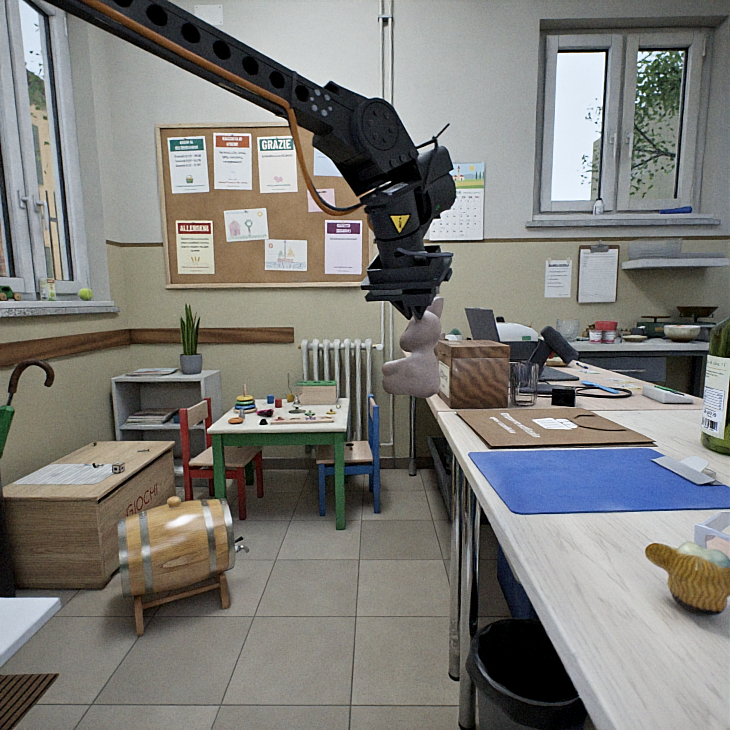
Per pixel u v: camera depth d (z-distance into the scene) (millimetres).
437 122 2547
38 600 419
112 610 1548
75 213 2366
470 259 2645
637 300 2663
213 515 1543
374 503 2219
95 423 2400
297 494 2459
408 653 1345
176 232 2636
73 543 1627
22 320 1908
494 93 2522
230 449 2335
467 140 2558
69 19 2355
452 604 1223
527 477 670
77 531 1621
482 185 2578
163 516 1491
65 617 1515
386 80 2522
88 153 2443
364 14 2478
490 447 812
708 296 2654
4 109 1921
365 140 486
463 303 2680
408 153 518
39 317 2005
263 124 2543
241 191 2601
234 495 2454
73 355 2229
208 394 2534
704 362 2706
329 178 2584
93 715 1154
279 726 1118
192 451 2786
